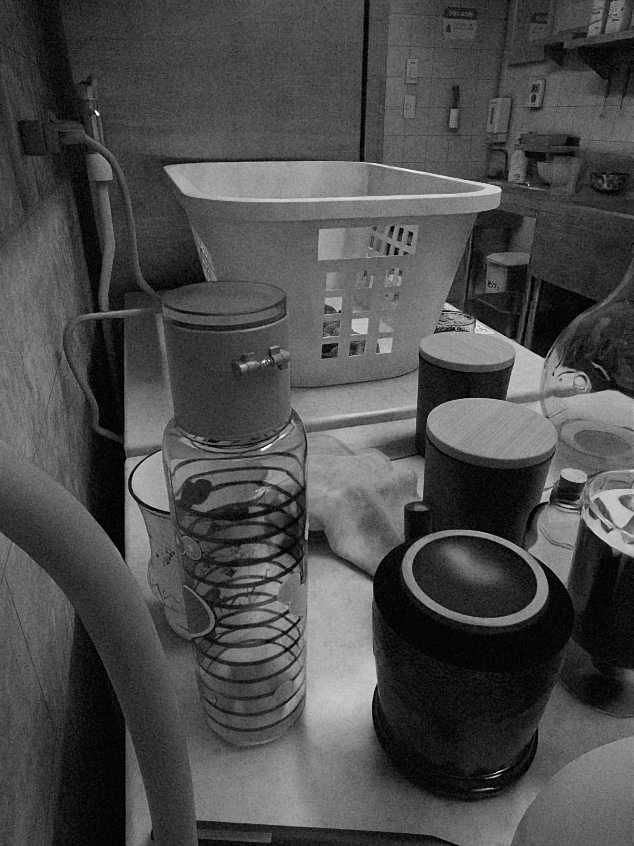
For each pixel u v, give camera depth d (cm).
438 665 24.2
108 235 90.3
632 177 265.2
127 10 92.9
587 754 9.6
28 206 55.6
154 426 61.6
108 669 8.5
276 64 102.3
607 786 8.2
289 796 28.1
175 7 94.5
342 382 71.2
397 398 68.2
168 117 101.1
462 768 27.2
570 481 34.1
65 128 82.2
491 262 335.9
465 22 333.8
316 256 60.4
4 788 29.9
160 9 94.1
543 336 286.2
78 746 48.1
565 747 30.4
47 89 86.6
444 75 343.3
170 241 110.1
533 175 335.2
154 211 107.0
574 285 225.1
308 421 63.2
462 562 28.2
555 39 283.8
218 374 21.0
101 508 83.5
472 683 24.0
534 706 25.7
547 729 31.3
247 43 99.6
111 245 91.1
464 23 333.9
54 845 37.4
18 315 47.5
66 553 7.0
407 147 355.5
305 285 62.0
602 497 31.6
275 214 55.1
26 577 39.3
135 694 8.7
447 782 27.7
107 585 7.5
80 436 72.6
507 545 29.0
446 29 332.5
